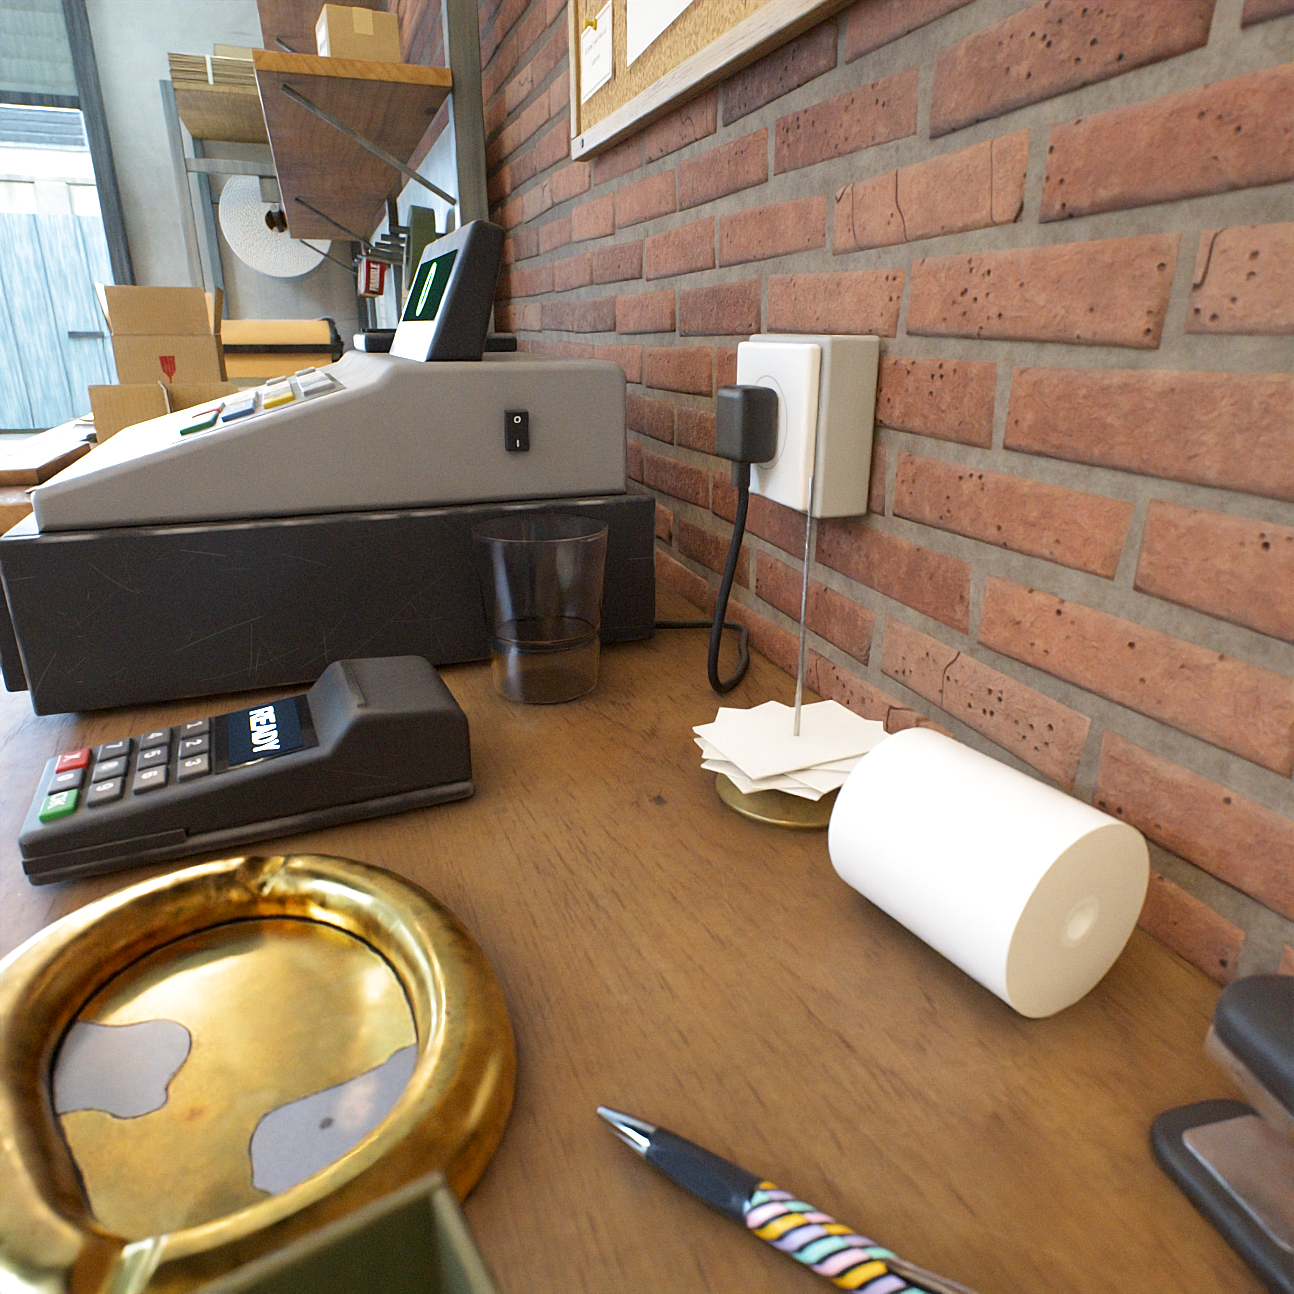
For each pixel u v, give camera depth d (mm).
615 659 601
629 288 814
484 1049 251
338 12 1131
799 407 460
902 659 473
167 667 511
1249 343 282
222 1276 192
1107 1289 208
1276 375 274
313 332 3036
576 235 939
